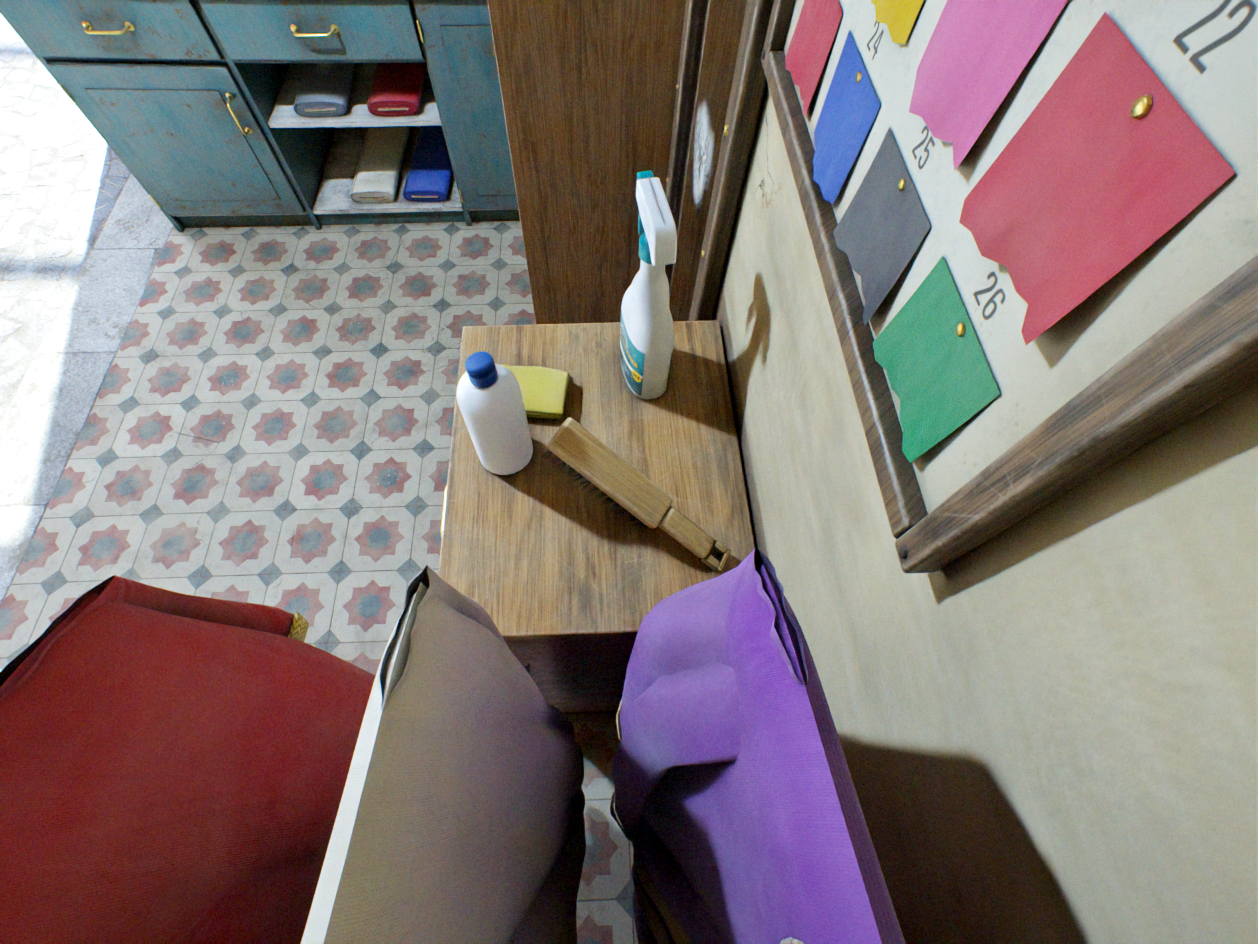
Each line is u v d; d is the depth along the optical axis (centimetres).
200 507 180.7
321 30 173.4
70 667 23.4
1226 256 17.1
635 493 65.3
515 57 103.1
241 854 32.1
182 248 231.6
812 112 47.3
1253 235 16.4
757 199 66.5
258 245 233.0
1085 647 23.3
